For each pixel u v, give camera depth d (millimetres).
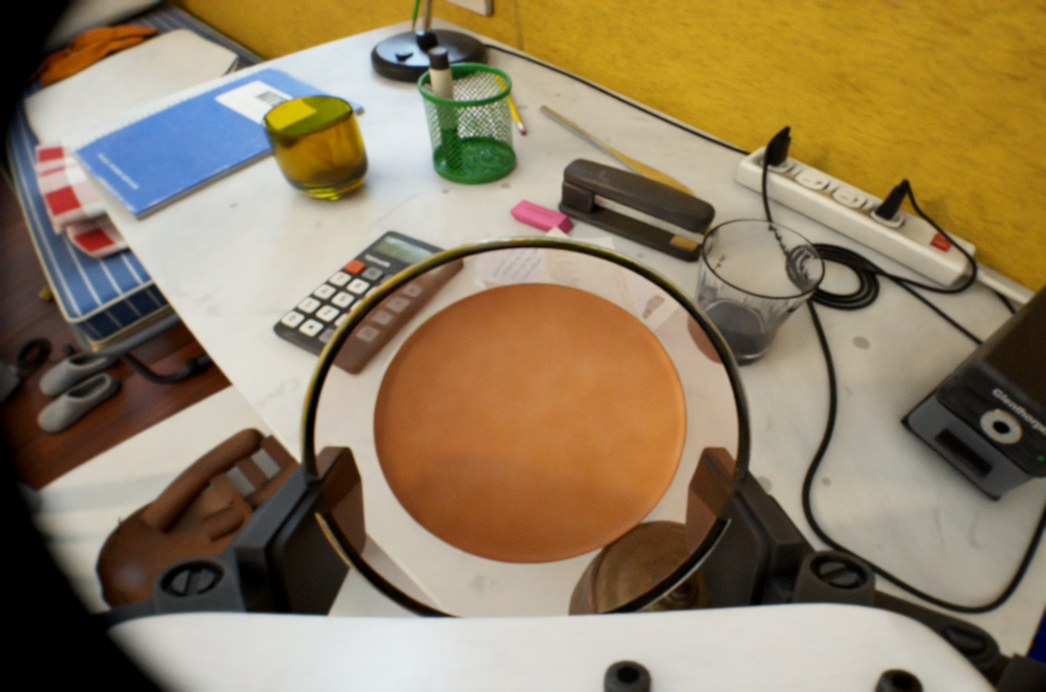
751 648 53
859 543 316
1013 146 445
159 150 516
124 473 562
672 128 633
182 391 1112
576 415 139
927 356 424
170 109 572
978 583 301
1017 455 301
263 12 1267
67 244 828
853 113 525
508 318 141
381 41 691
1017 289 491
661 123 639
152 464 575
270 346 376
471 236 474
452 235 473
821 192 520
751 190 560
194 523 522
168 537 506
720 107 620
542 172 549
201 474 535
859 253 505
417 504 129
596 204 494
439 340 137
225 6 1415
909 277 488
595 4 640
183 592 69
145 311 818
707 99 625
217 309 394
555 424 137
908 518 329
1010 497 342
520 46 768
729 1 534
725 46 569
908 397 394
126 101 1131
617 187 453
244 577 79
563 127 613
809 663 51
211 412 631
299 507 92
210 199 480
